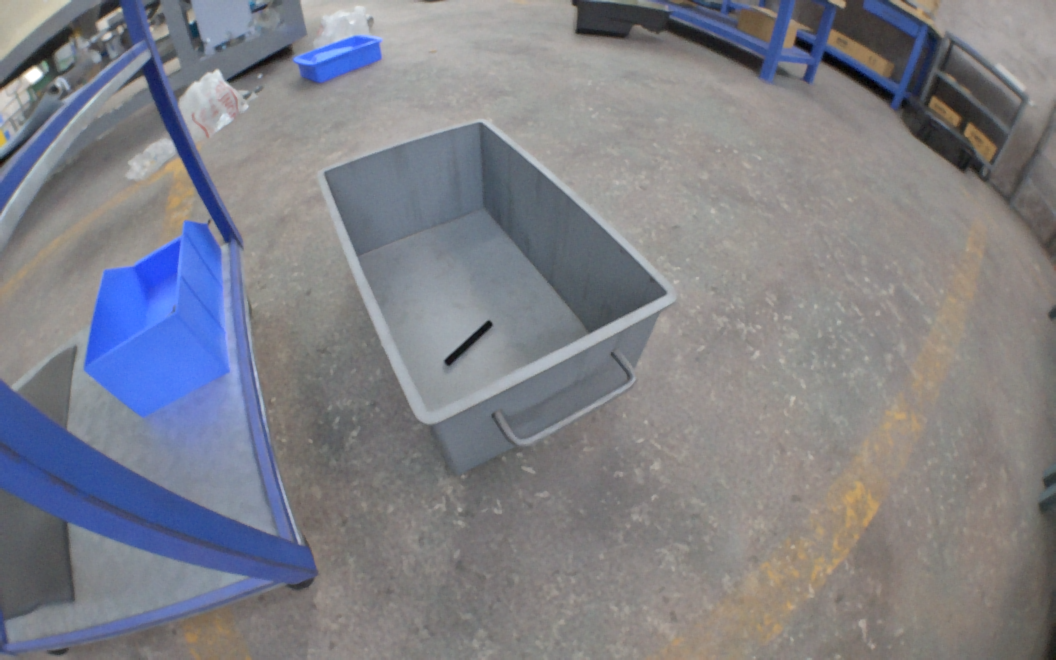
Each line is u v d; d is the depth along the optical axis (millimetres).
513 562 451
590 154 943
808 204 876
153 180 1017
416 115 1082
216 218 534
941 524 402
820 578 402
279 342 631
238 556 212
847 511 452
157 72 325
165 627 350
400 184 622
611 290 494
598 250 482
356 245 665
